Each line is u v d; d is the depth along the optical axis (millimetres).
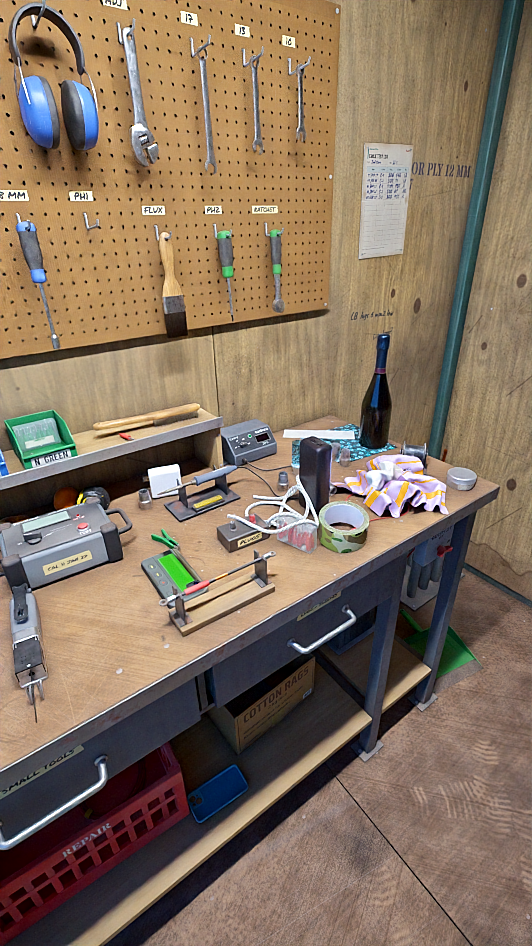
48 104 756
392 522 1030
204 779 1215
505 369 1746
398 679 1467
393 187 1388
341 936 1083
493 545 2027
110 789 1192
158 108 930
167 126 952
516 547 1938
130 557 942
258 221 1154
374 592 1024
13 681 690
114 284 1011
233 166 1064
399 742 1482
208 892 1160
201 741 1305
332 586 874
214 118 1000
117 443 1049
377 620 1189
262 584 840
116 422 1062
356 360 1592
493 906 1124
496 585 2093
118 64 864
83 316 999
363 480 1130
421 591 2065
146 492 1084
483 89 1453
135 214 981
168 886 1020
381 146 1305
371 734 1398
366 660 1533
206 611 787
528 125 1450
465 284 1728
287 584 861
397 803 1327
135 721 719
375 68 1203
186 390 1242
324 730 1325
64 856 932
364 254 1423
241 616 793
